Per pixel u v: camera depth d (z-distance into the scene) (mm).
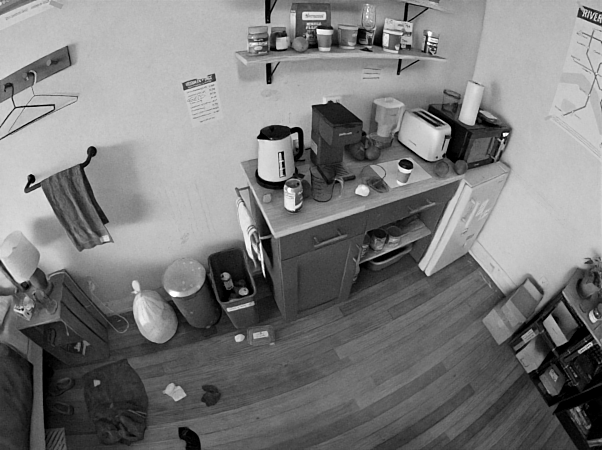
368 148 1301
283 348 1552
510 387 1235
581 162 1011
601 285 855
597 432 687
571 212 1152
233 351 1517
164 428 1096
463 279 1901
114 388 1196
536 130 1269
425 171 1297
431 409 1235
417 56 1098
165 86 956
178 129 1106
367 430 1180
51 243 1074
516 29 1088
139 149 1072
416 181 1234
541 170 1318
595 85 761
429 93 1553
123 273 1452
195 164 1255
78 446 829
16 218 868
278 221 1033
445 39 1311
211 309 1531
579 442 741
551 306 1114
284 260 1148
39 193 895
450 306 1742
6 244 814
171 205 1334
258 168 1155
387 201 1157
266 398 1320
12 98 555
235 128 1229
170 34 823
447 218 1576
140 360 1385
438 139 1256
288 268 1196
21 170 774
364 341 1589
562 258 1259
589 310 891
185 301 1350
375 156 1294
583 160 994
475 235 1863
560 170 1175
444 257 1790
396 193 1167
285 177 1148
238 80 1084
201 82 1017
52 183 816
